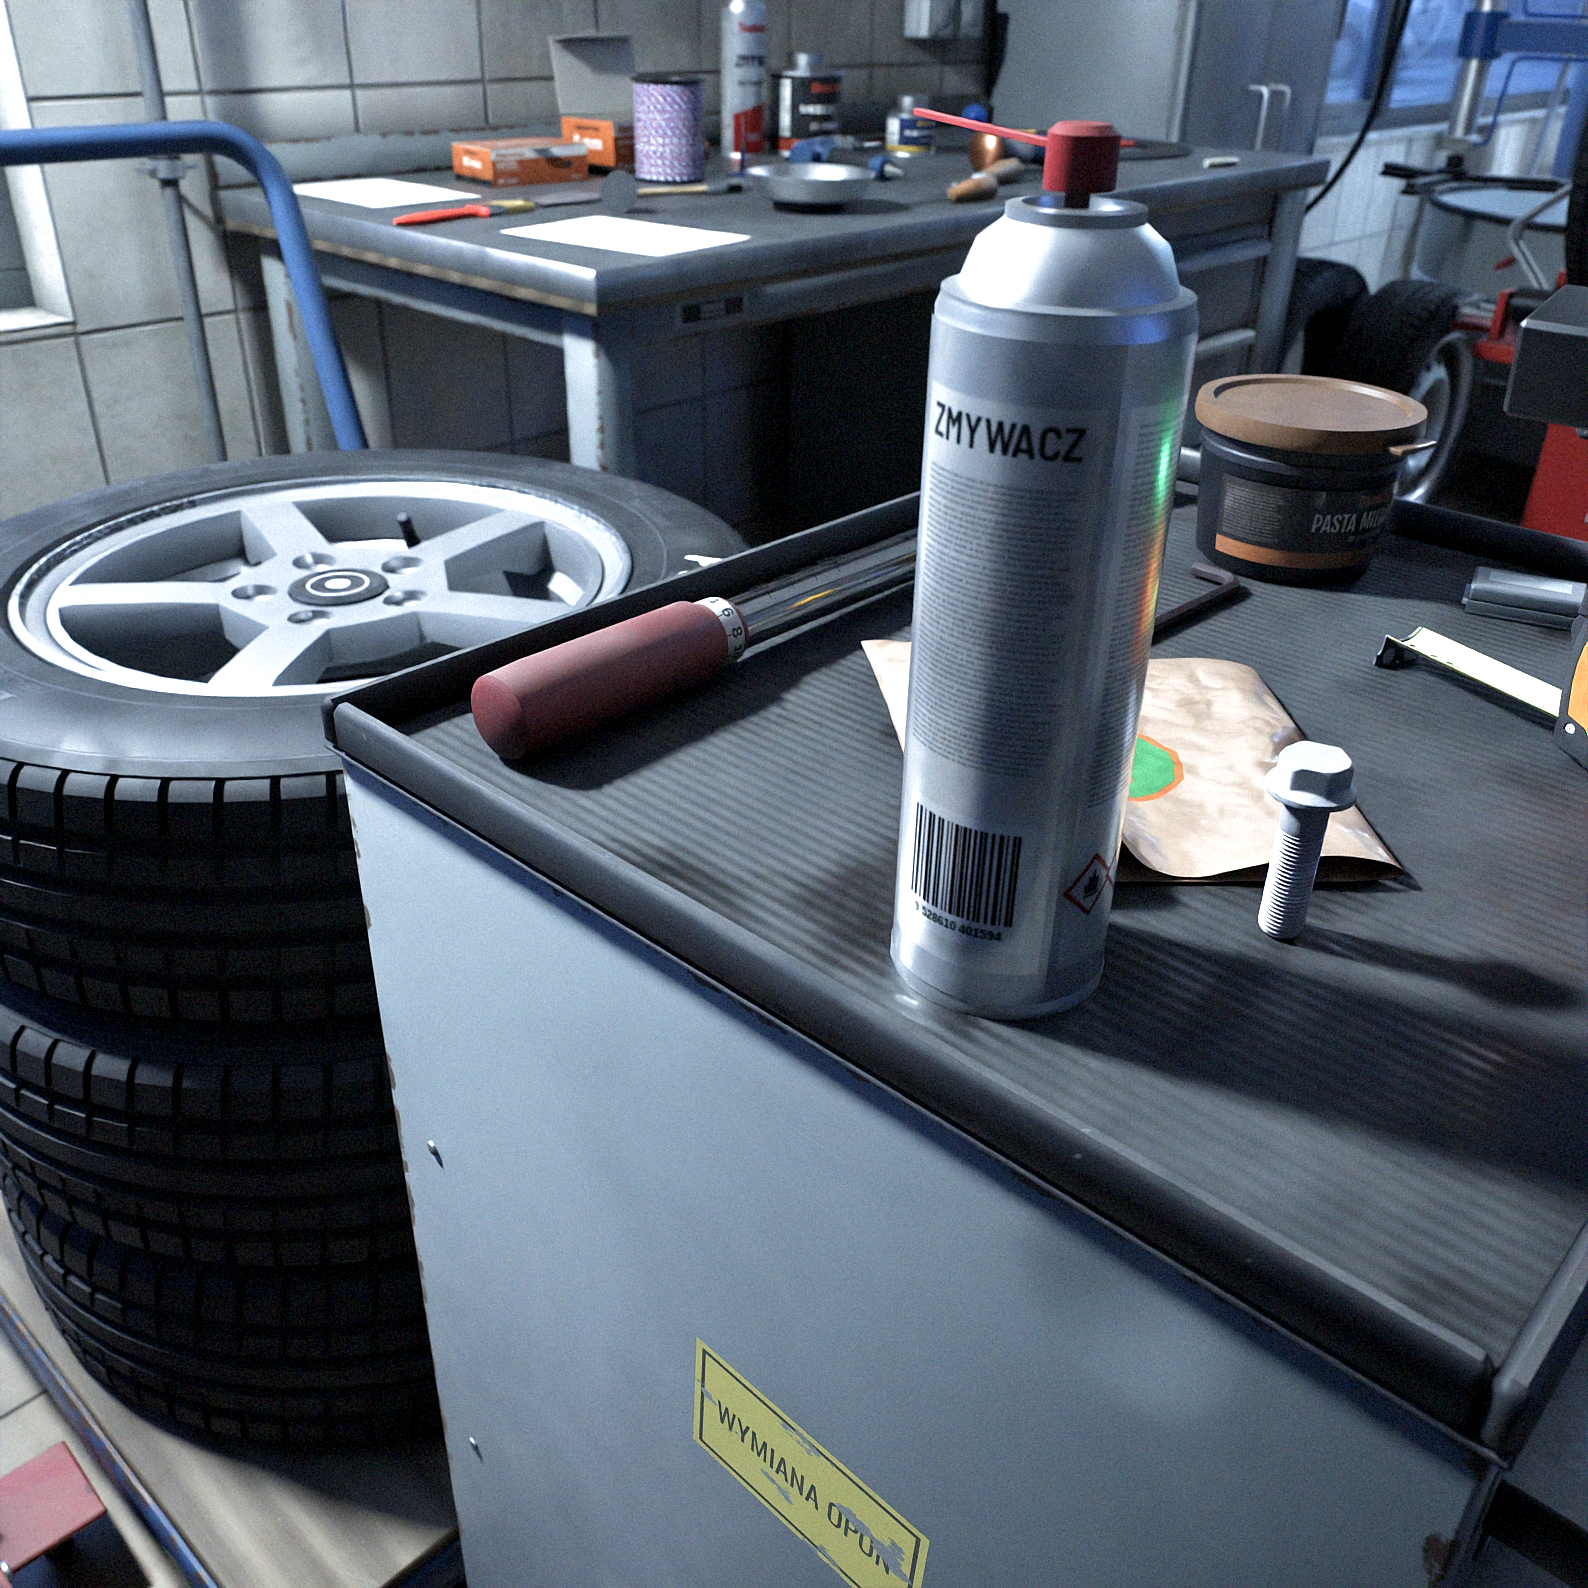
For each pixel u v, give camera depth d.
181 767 0.763
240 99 1.707
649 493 1.149
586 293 1.306
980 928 0.401
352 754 0.541
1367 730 0.579
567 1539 0.685
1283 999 0.425
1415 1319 0.301
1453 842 0.505
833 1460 0.486
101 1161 0.878
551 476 1.187
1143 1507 0.384
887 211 1.651
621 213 1.596
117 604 0.968
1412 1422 0.312
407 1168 0.660
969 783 0.381
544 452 2.222
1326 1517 0.339
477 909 0.525
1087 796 0.382
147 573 1.086
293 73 1.741
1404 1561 0.327
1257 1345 0.335
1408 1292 0.330
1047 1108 0.355
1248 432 0.683
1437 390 3.119
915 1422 0.445
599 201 1.667
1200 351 2.202
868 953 0.440
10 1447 1.236
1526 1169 0.366
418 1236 0.681
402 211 1.576
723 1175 0.472
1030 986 0.409
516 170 1.769
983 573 0.353
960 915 0.402
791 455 2.477
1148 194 1.909
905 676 0.559
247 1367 0.966
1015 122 2.664
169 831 0.762
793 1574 0.537
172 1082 0.839
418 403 2.028
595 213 1.592
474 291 1.477
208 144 1.271
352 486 1.186
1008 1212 0.379
